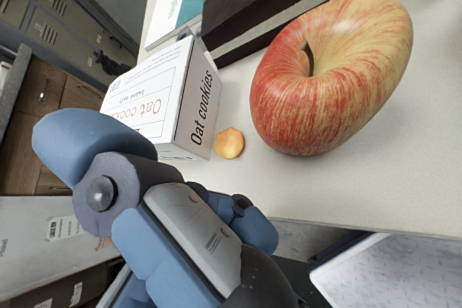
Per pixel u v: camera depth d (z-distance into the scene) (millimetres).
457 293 353
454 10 79
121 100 157
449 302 357
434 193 71
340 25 53
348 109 51
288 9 109
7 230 650
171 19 237
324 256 534
